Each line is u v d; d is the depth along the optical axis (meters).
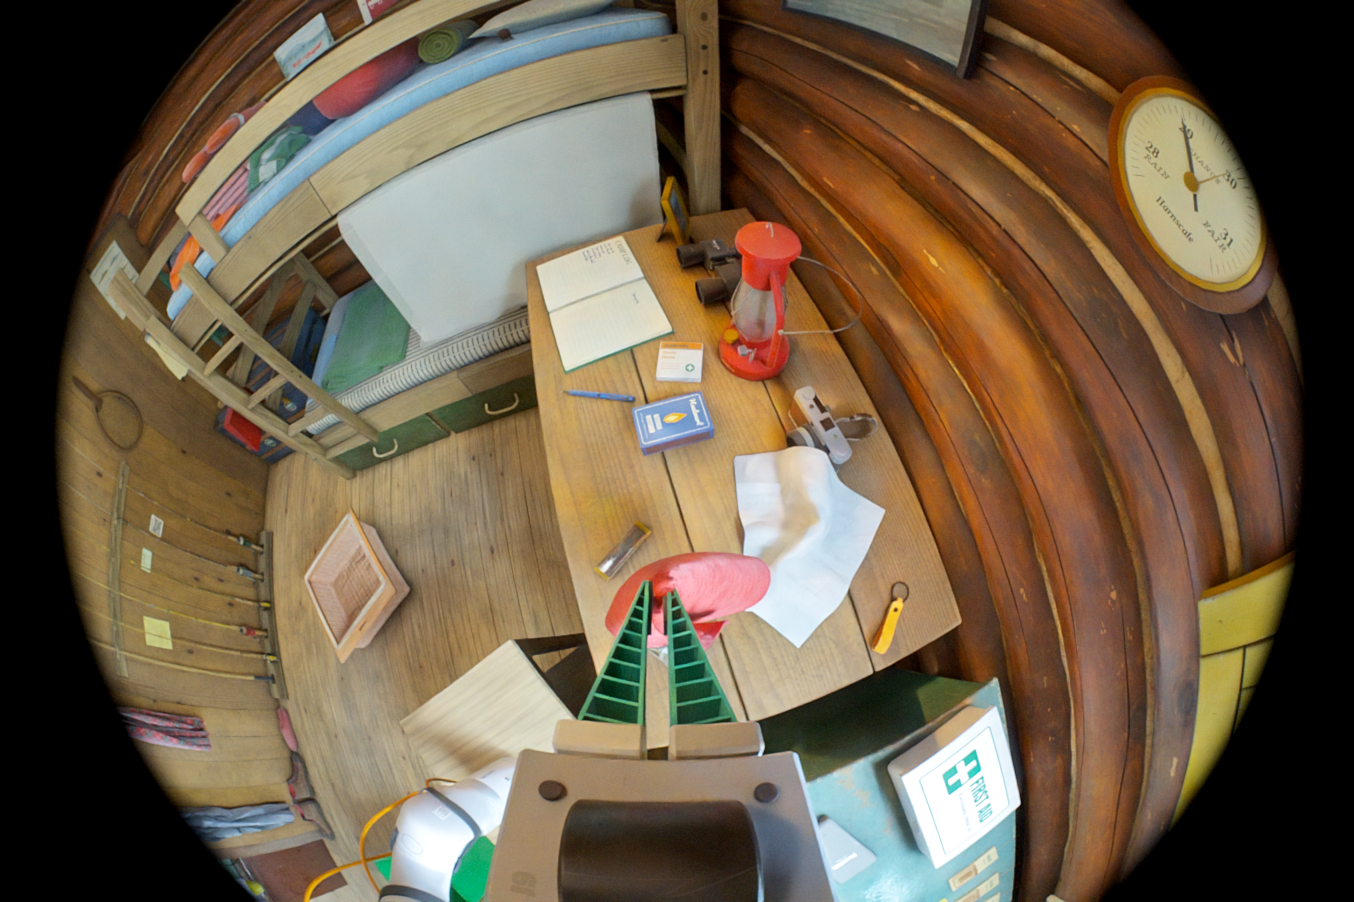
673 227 0.812
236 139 0.257
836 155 0.555
